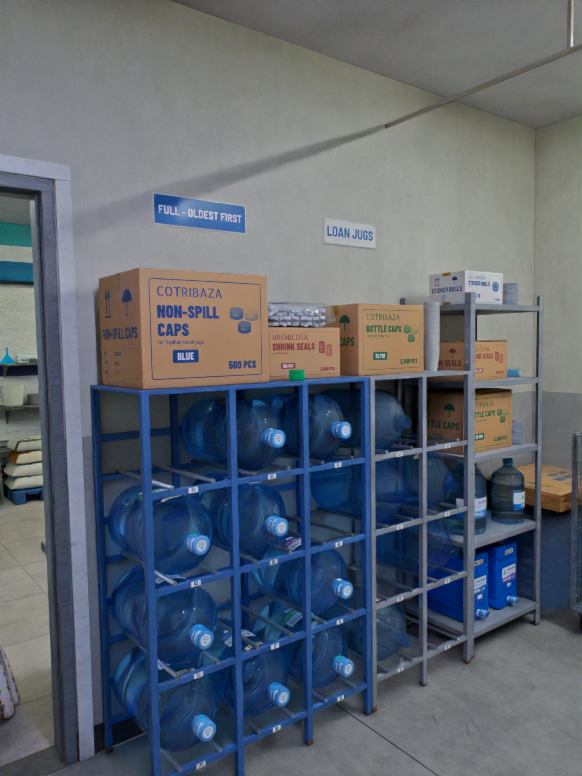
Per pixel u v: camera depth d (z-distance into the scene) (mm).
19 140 2048
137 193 2302
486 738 2358
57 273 2141
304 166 2765
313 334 2399
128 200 2282
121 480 2317
